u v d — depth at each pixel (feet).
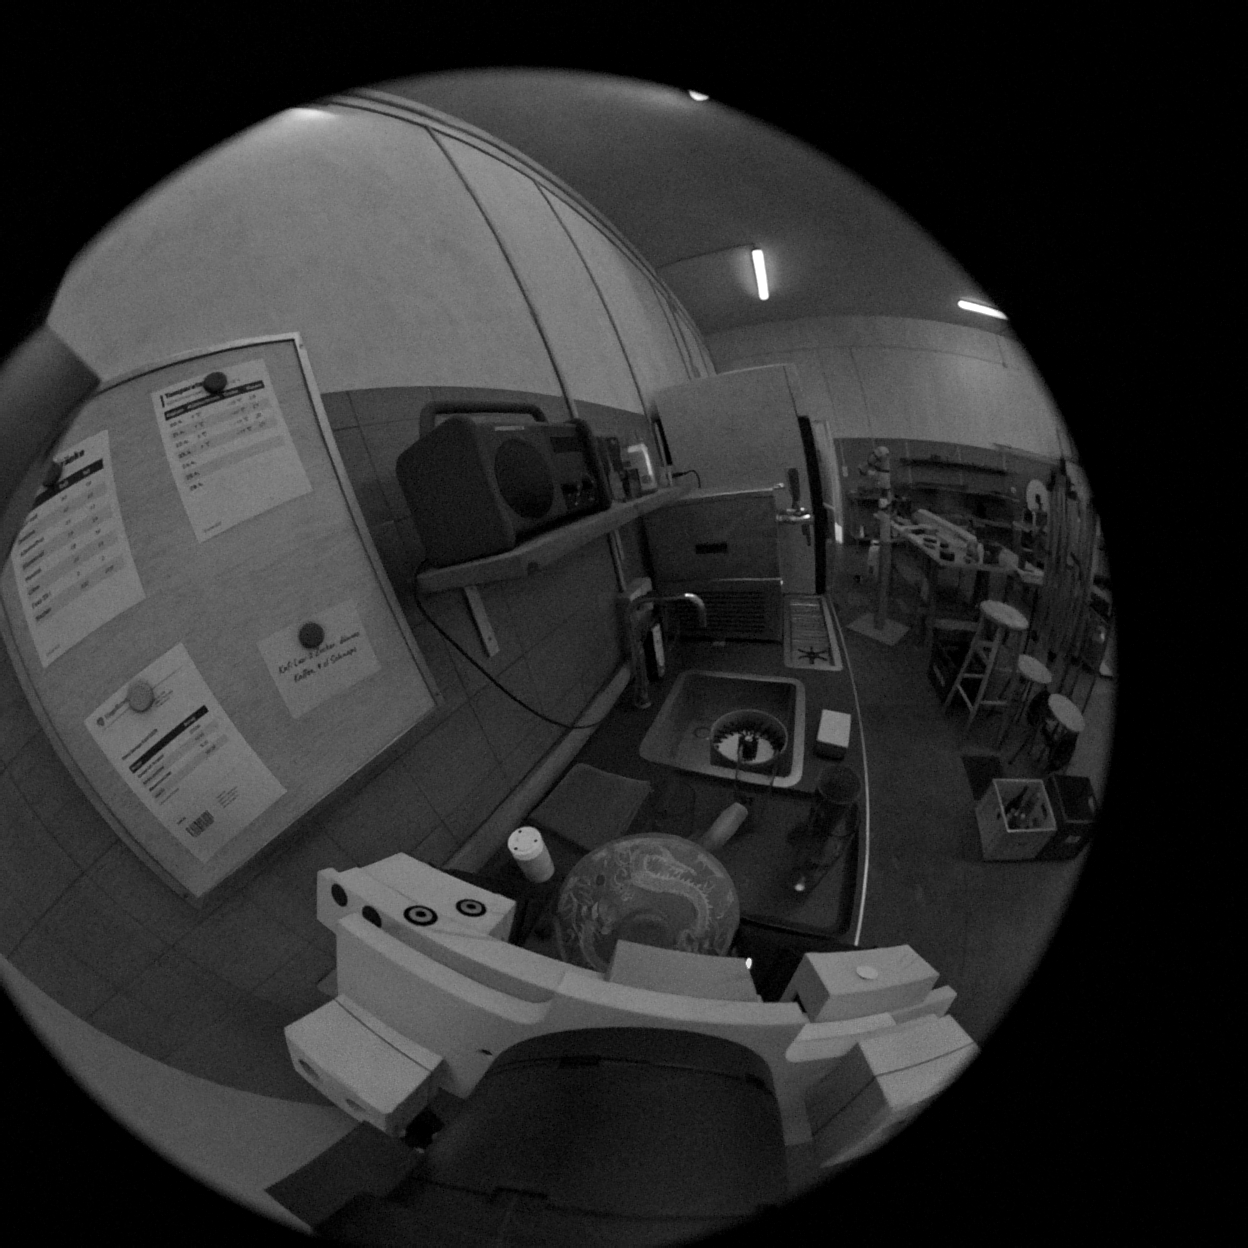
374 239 0.872
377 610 1.362
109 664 0.604
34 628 0.353
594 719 2.738
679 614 3.444
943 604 4.227
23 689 0.318
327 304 0.898
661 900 0.347
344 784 1.280
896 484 8.379
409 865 0.301
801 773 1.619
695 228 3.135
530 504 1.203
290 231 0.530
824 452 11.493
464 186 1.035
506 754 2.092
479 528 1.130
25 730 0.332
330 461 1.112
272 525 0.997
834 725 1.645
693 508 2.750
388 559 1.426
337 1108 0.940
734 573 2.816
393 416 1.320
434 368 1.420
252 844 0.986
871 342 5.077
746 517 2.465
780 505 3.246
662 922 0.308
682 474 3.745
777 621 2.738
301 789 1.152
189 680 0.832
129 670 0.663
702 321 9.085
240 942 0.903
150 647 0.719
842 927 0.781
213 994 0.719
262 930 0.994
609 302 2.956
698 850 0.395
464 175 0.926
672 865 0.383
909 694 4.148
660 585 3.415
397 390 1.302
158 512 0.671
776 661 2.639
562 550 1.170
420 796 1.642
